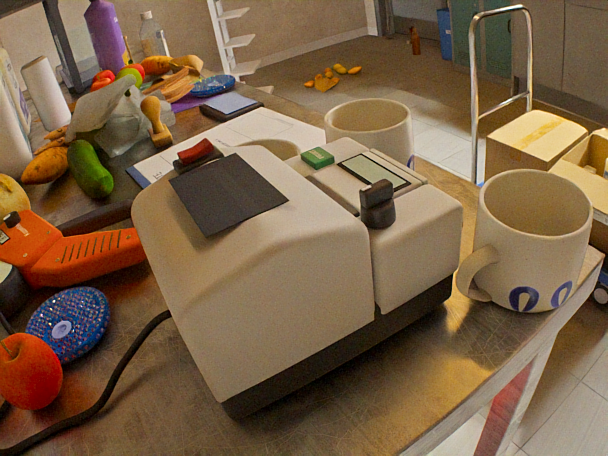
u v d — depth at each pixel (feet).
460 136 7.901
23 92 4.604
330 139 1.492
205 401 0.981
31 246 1.412
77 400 1.020
